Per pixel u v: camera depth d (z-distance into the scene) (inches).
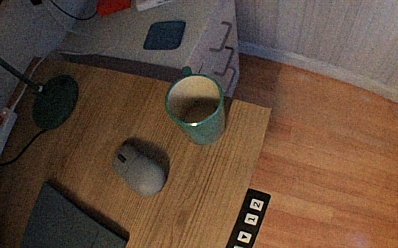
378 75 39.49
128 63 25.62
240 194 14.77
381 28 29.47
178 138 16.93
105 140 17.95
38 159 18.62
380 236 33.17
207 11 25.49
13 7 20.04
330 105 45.33
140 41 25.48
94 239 14.30
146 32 25.87
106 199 16.17
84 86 20.48
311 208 38.96
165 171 16.21
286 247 37.27
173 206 15.23
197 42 23.96
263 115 16.42
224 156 15.88
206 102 16.86
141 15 27.30
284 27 41.70
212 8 25.56
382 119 41.63
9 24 20.56
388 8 25.12
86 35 26.96
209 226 14.36
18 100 21.64
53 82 20.50
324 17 34.79
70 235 14.67
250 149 15.73
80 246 14.26
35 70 23.34
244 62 52.70
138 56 24.65
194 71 25.70
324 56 43.61
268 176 42.80
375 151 39.72
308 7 34.60
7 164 18.66
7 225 16.74
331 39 38.55
